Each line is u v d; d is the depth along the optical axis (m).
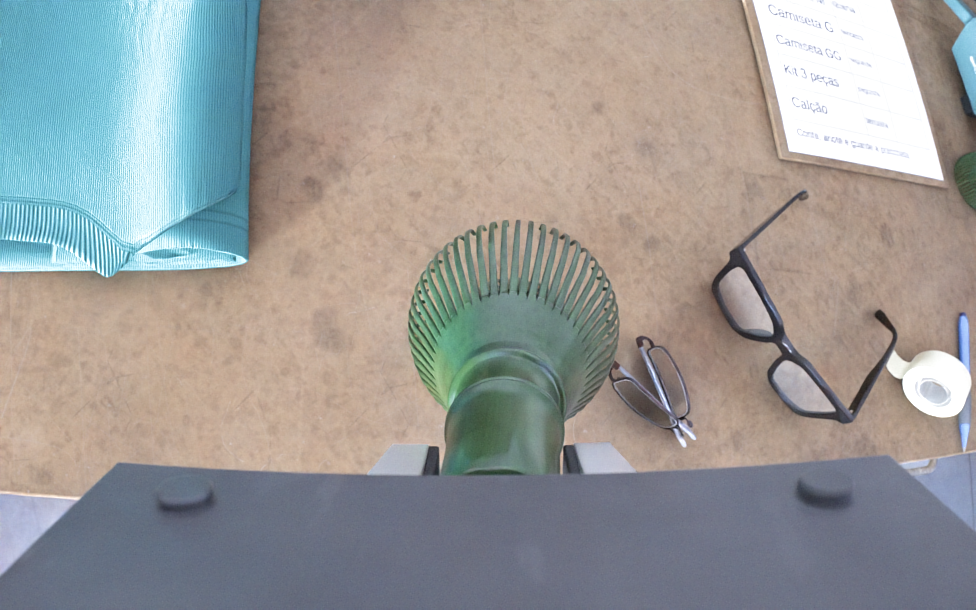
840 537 0.060
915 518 0.062
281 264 0.398
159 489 0.066
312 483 0.073
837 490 0.065
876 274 0.556
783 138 0.549
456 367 0.157
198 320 0.375
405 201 0.433
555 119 0.483
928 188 0.613
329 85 0.435
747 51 0.568
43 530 0.974
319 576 0.056
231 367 0.375
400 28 0.462
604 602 0.053
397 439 0.396
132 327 0.361
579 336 0.169
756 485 0.072
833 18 0.616
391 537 0.063
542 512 0.068
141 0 0.377
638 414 0.448
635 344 0.461
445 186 0.444
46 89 0.356
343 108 0.434
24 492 0.320
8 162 0.343
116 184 0.358
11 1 0.357
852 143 0.578
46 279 0.350
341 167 0.424
